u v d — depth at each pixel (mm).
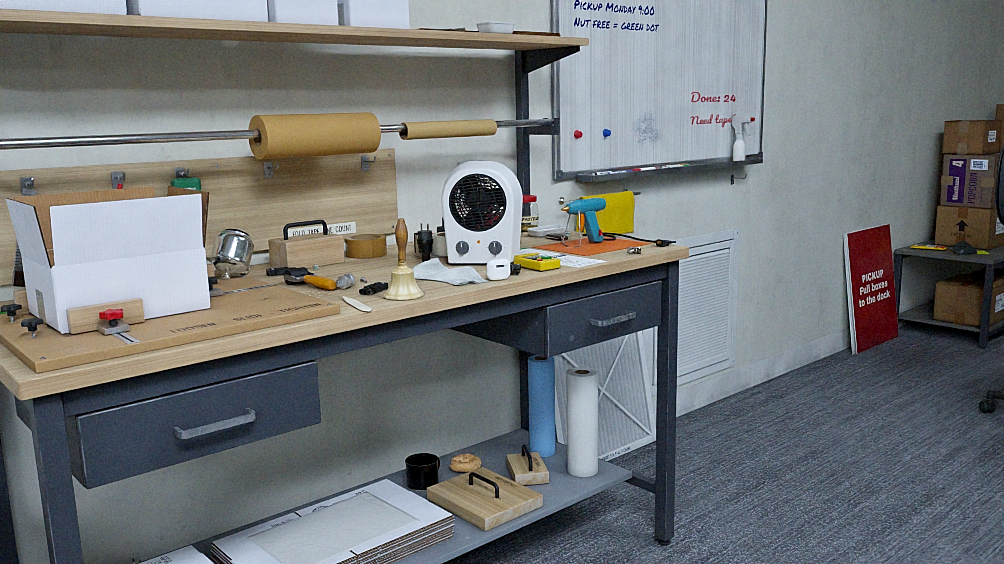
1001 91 5227
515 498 2242
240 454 2200
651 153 3094
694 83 3203
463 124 2304
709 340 3509
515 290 1875
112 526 2008
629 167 3017
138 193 1700
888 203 4428
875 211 4344
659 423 2370
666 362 2319
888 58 4215
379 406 2469
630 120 2994
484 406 2742
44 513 1338
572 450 2441
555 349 2028
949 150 4539
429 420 2599
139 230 1486
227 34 1824
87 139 1700
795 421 3352
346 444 2411
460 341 2638
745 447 3112
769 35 3512
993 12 4984
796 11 3620
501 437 2748
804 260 3944
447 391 2631
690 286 3378
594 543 2456
